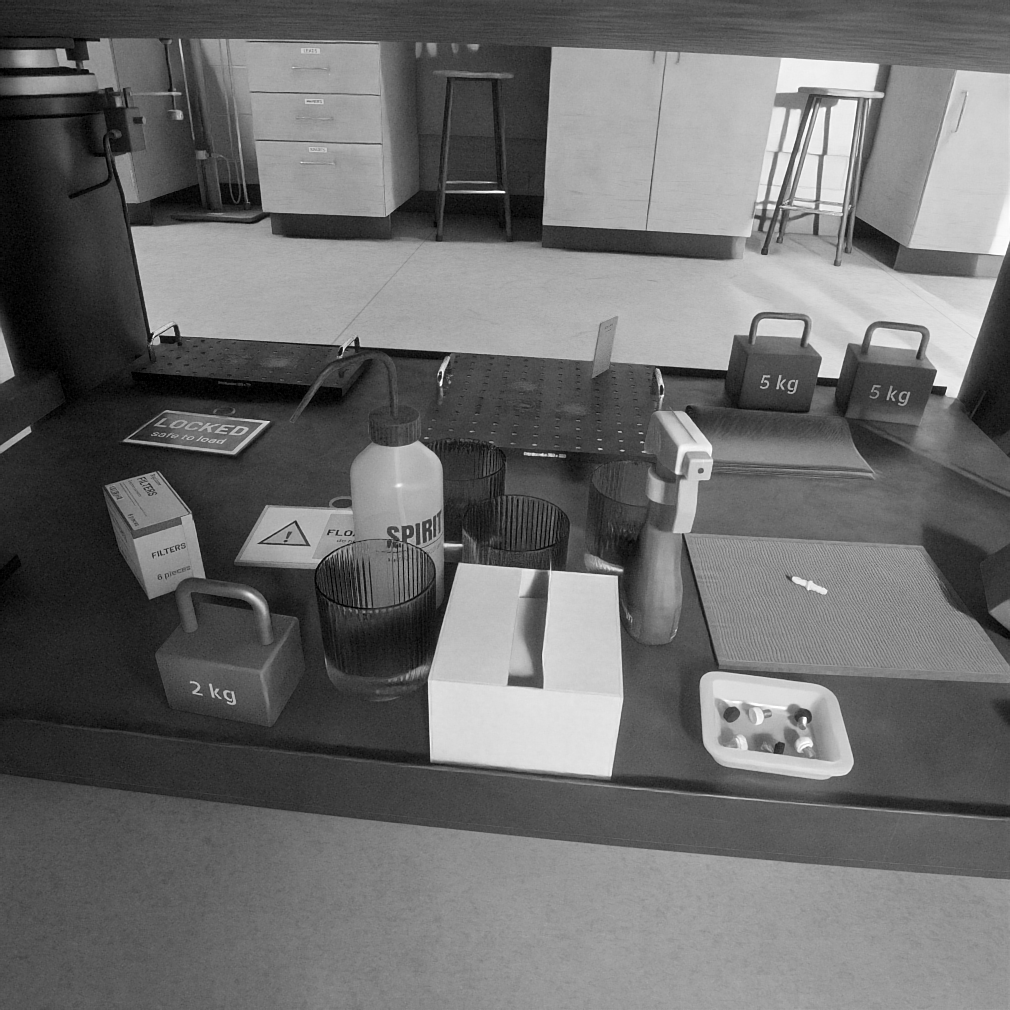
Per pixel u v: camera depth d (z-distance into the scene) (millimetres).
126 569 679
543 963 655
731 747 511
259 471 842
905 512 810
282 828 762
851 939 678
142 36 974
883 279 2829
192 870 718
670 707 556
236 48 3364
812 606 658
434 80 3328
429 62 3293
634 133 2753
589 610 531
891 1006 627
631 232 3006
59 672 565
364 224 3090
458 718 482
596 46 943
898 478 876
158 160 3270
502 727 482
